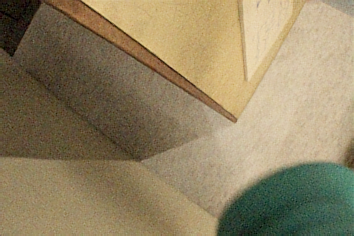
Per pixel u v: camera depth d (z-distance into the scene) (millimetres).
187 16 231
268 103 561
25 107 514
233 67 389
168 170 613
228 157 574
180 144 612
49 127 499
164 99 638
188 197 587
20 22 845
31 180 308
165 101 636
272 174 50
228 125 583
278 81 560
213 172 580
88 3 146
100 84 701
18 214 240
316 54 540
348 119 504
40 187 308
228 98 444
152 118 642
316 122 525
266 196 50
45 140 437
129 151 650
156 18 200
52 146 433
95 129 664
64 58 756
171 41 232
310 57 543
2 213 225
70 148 470
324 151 513
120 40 182
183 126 615
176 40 237
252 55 412
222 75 370
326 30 538
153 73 656
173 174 608
